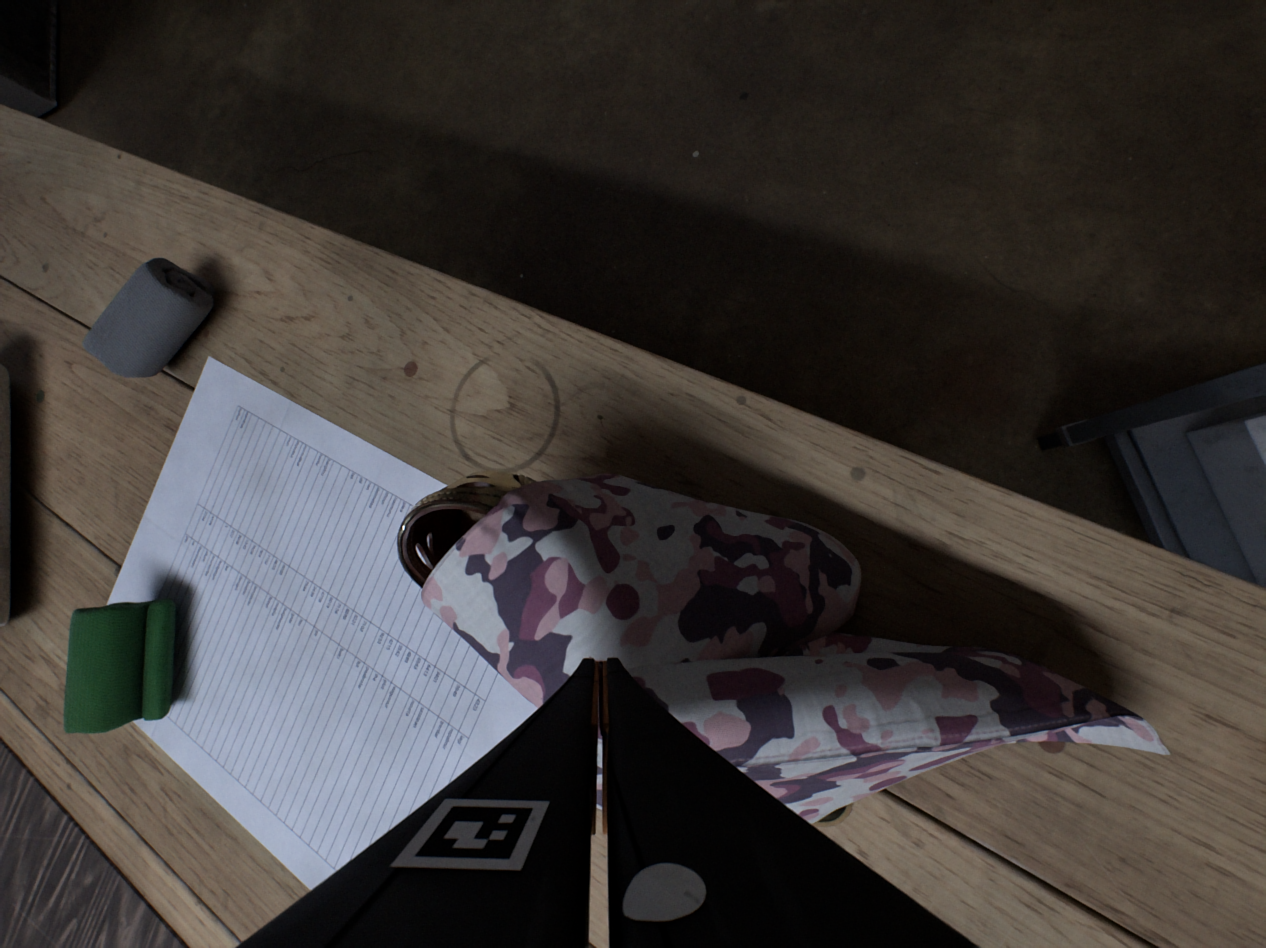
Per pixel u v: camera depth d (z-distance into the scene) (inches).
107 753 16.86
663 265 47.44
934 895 10.04
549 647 6.91
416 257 55.68
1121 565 9.66
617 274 48.69
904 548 10.73
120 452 18.00
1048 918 9.51
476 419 13.98
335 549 14.93
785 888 2.08
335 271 15.90
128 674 14.84
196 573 16.43
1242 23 36.54
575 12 52.66
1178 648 9.32
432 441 14.32
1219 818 8.96
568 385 13.28
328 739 14.41
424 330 14.74
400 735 13.76
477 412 13.99
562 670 6.81
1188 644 9.28
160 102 70.66
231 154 65.60
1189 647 9.28
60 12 79.67
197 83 68.77
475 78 55.56
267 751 14.98
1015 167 39.85
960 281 40.24
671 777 3.03
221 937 14.87
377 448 14.83
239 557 15.97
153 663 15.22
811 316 43.24
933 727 6.93
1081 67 39.17
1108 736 8.95
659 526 9.32
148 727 16.43
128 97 72.82
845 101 44.03
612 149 50.03
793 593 8.51
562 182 51.31
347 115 60.45
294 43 64.11
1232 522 27.27
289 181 62.21
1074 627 9.79
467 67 56.01
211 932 14.99
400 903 2.00
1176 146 37.00
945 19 42.30
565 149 51.55
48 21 77.37
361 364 15.28
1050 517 10.05
